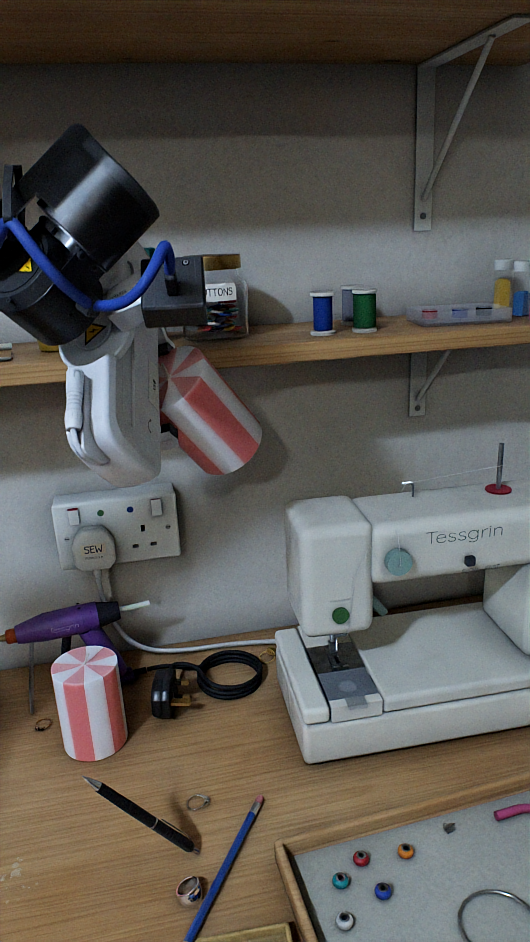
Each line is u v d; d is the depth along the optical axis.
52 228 0.434
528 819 0.634
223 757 0.737
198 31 0.609
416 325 0.778
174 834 0.606
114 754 0.747
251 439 0.618
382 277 0.848
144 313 0.453
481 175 0.835
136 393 0.504
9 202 0.388
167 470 0.867
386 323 0.802
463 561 0.703
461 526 0.691
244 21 0.585
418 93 0.785
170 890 0.589
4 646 0.894
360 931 0.540
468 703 0.725
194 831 0.647
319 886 0.579
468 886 0.572
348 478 0.926
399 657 0.768
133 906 0.576
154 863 0.615
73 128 0.404
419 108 0.790
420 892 0.569
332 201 0.806
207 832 0.645
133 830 0.650
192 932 0.545
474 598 1.023
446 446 0.943
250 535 0.921
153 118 0.737
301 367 0.862
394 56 0.734
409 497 0.742
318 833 0.614
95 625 0.818
